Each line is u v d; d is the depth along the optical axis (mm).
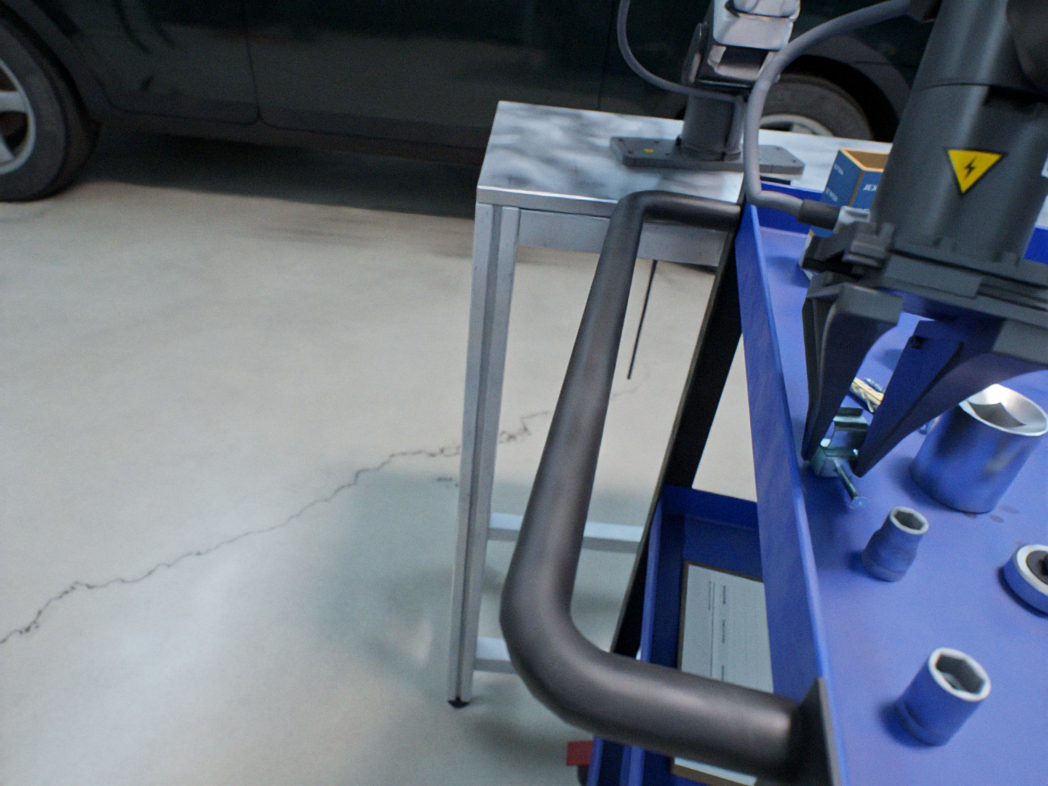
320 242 2433
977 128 252
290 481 1500
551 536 261
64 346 1812
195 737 1055
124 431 1577
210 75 2186
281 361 1848
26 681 1099
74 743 1032
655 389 1904
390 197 2816
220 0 2046
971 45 254
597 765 840
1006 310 235
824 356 289
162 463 1508
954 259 237
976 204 253
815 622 227
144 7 2065
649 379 1941
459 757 1068
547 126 810
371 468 1555
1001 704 253
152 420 1615
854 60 2067
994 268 235
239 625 1213
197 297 2066
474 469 842
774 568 281
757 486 335
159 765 1019
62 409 1617
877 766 230
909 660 264
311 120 2254
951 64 259
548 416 1765
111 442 1545
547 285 2333
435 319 2091
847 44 2048
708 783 554
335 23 2066
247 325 1971
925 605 286
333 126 2263
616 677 217
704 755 211
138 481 1460
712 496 773
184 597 1247
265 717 1089
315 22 2067
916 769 231
